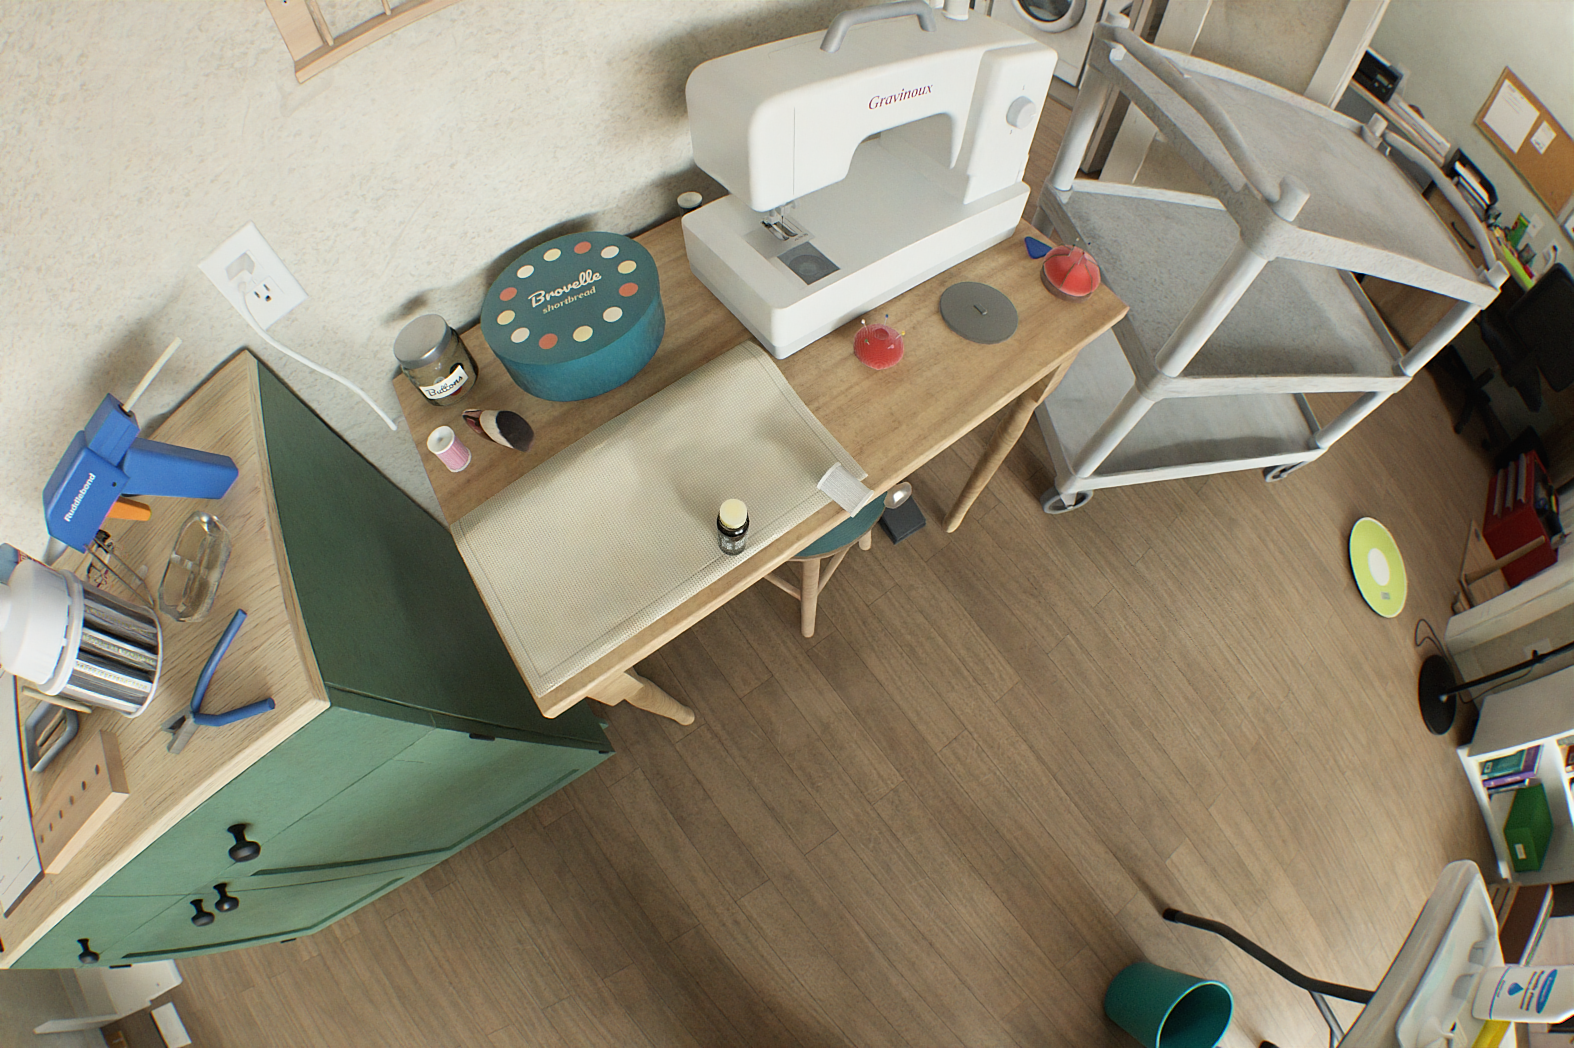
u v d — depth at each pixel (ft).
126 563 1.157
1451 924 0.892
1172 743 3.579
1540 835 1.835
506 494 1.746
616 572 1.681
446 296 1.988
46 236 0.689
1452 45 2.520
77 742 0.910
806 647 3.998
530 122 1.650
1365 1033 0.844
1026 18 6.958
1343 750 3.360
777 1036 2.903
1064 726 3.697
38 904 0.625
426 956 3.054
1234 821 3.273
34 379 0.881
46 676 0.659
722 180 1.555
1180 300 2.986
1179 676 3.780
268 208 1.254
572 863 3.406
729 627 4.066
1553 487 3.295
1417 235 1.914
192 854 1.068
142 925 1.106
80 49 0.440
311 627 1.180
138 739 0.944
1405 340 5.300
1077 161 3.025
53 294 0.809
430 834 2.541
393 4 1.043
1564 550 2.900
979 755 3.653
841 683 3.891
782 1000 3.016
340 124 1.229
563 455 1.799
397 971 2.977
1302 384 2.723
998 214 1.998
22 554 0.854
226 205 1.139
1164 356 2.571
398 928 3.126
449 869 3.347
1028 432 4.658
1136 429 3.955
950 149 1.789
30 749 0.830
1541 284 2.500
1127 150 4.738
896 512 4.220
